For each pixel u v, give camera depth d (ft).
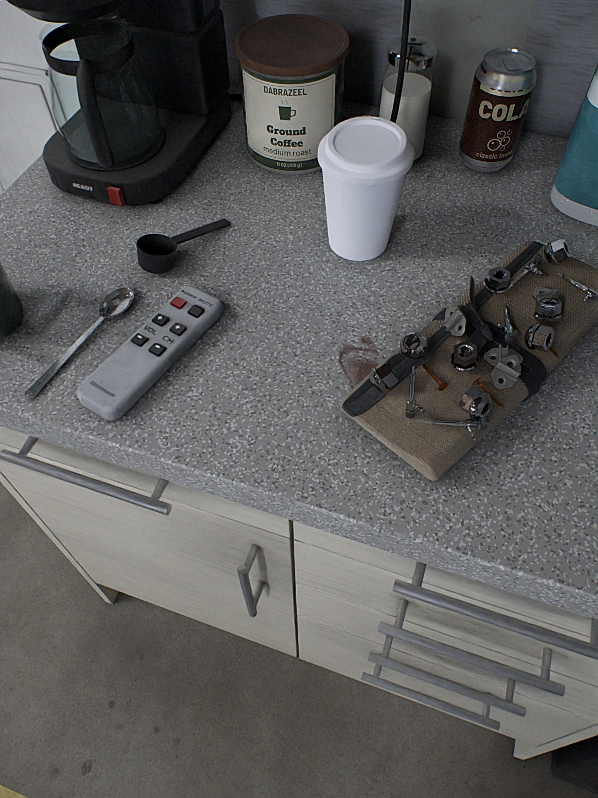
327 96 2.249
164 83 2.419
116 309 2.042
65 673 4.149
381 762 3.815
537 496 1.623
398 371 1.742
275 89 2.189
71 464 2.377
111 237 2.260
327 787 3.744
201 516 2.338
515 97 2.174
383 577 2.191
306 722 3.951
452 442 1.608
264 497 1.666
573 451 1.700
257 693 4.056
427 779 3.759
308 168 2.446
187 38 2.244
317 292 2.076
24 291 2.104
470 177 2.432
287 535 2.189
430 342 1.802
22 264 2.183
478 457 1.694
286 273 2.133
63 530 3.221
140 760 3.844
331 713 3.979
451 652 2.171
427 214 2.305
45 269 2.166
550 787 3.723
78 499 2.702
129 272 2.150
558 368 1.870
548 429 1.743
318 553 2.224
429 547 1.559
